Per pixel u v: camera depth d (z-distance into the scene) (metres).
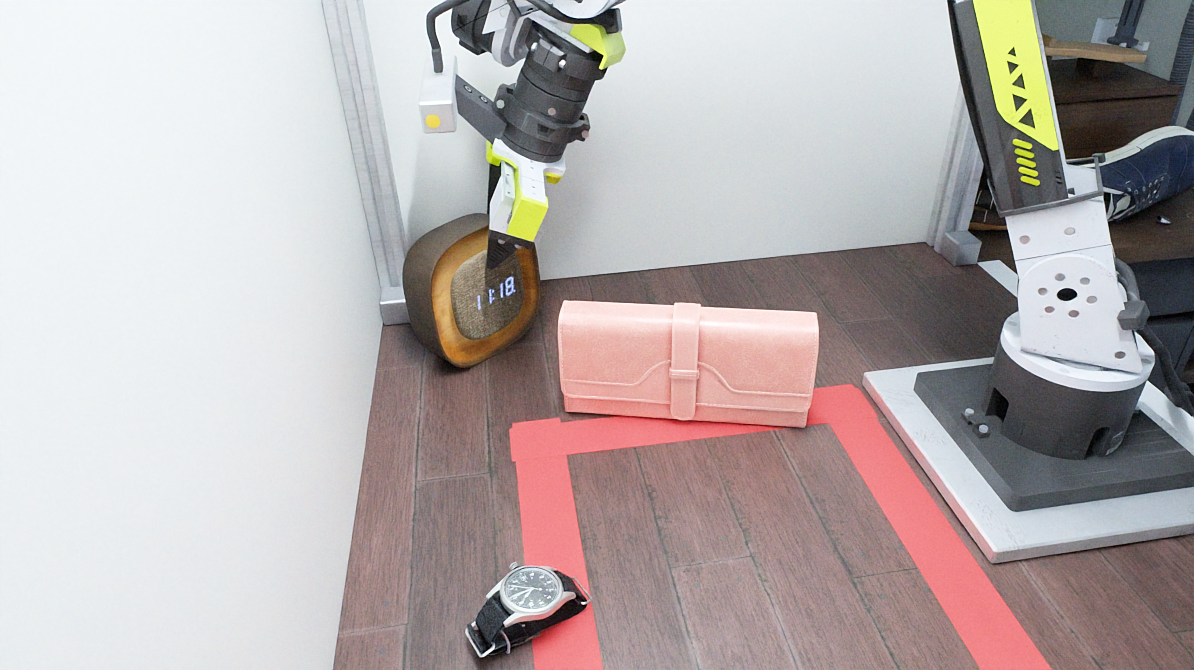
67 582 0.213
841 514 0.556
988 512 0.535
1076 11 1.485
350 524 0.553
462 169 0.771
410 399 0.683
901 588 0.502
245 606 0.340
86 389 0.233
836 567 0.518
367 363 0.682
